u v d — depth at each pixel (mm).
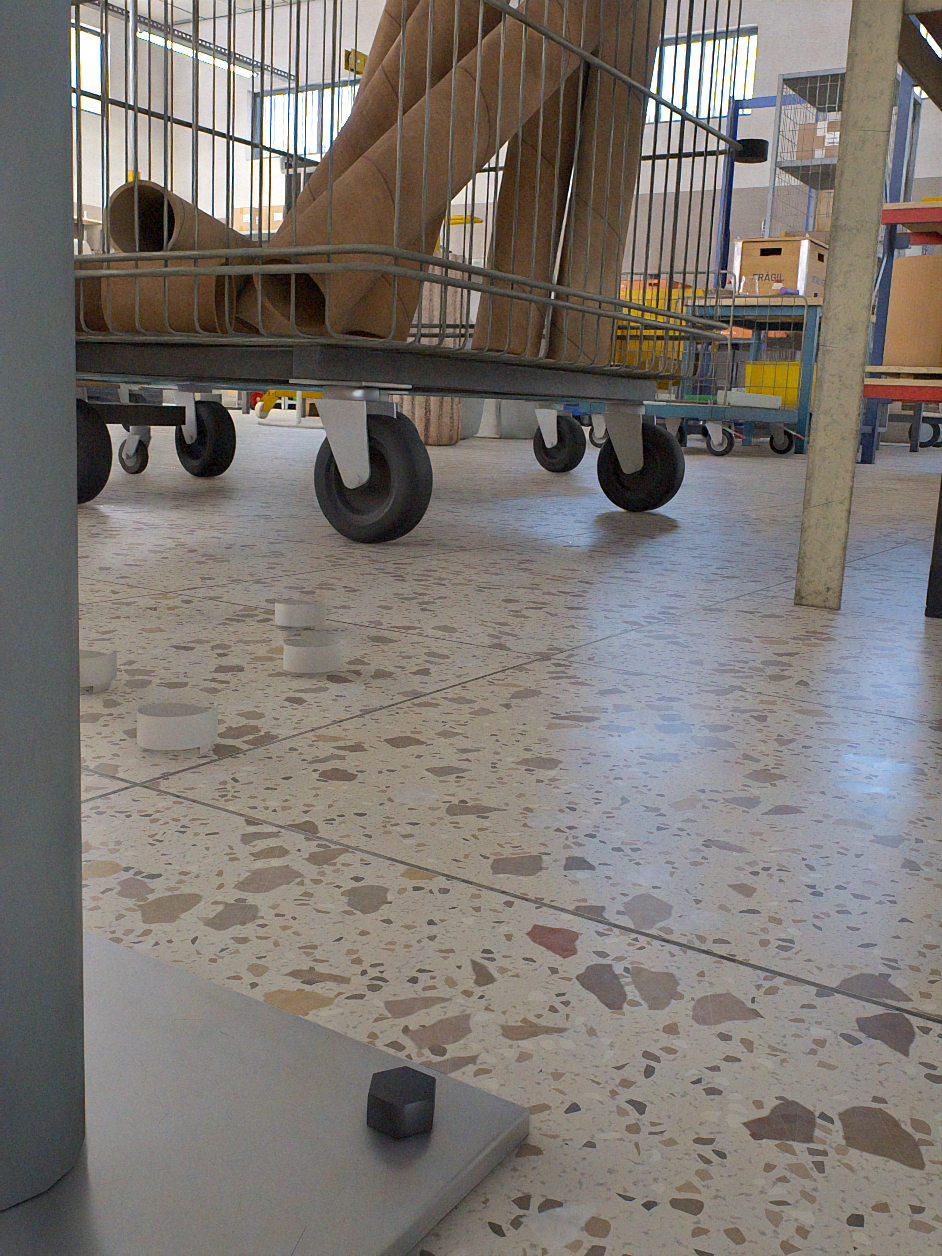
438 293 3882
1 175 166
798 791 451
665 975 298
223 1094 228
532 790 437
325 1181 204
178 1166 206
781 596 947
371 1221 195
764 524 1588
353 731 503
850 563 1192
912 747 520
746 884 358
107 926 310
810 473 886
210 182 13067
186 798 411
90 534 1134
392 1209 198
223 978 286
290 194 5406
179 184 13314
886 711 583
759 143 1639
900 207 3586
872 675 665
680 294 6088
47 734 186
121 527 1204
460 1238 200
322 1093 230
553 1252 198
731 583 1008
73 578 190
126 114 1564
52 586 183
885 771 482
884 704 598
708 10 9918
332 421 1151
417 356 1229
